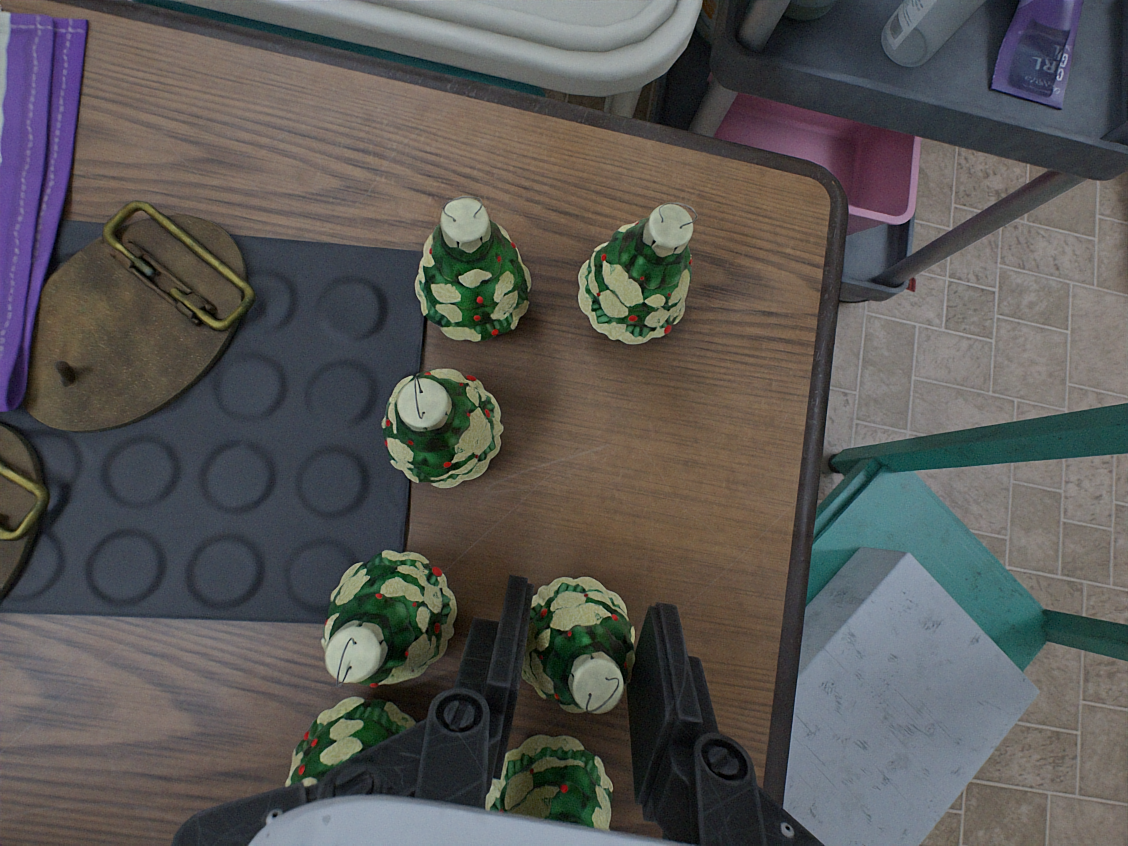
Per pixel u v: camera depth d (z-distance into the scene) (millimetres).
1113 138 539
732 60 507
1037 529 1014
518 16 234
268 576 180
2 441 175
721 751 116
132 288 185
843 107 532
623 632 155
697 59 921
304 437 187
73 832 167
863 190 892
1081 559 1014
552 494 194
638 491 197
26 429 179
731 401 205
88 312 183
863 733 685
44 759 169
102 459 180
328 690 179
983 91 551
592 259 183
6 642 172
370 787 99
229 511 181
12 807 166
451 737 107
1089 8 579
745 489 201
